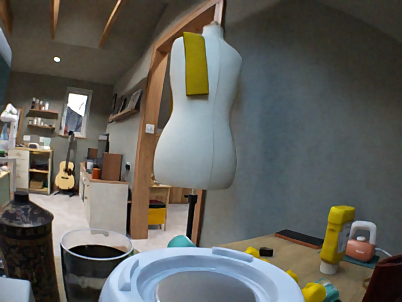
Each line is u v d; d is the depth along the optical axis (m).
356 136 0.609
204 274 0.087
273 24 0.930
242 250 0.515
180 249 0.100
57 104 3.534
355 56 0.600
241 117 1.084
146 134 2.238
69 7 1.799
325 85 0.714
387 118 0.513
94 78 3.659
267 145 0.936
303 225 0.746
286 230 0.669
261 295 0.075
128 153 2.609
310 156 0.758
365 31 0.550
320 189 0.709
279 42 0.901
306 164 0.770
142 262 0.081
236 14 1.170
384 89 0.517
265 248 0.493
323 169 0.708
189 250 0.100
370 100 0.564
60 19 1.867
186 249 0.101
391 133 0.501
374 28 0.516
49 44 2.112
